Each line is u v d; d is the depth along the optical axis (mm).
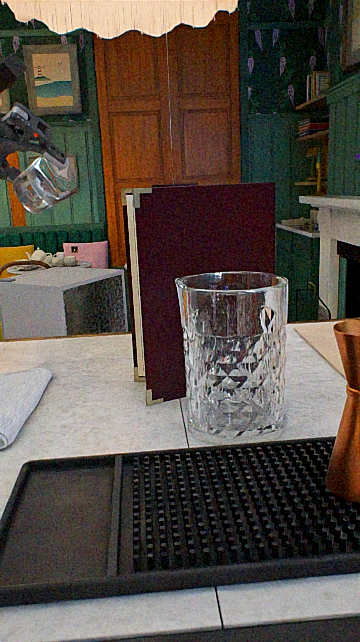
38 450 478
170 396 573
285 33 4323
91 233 4534
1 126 683
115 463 427
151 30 1897
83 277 2573
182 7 1840
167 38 4237
